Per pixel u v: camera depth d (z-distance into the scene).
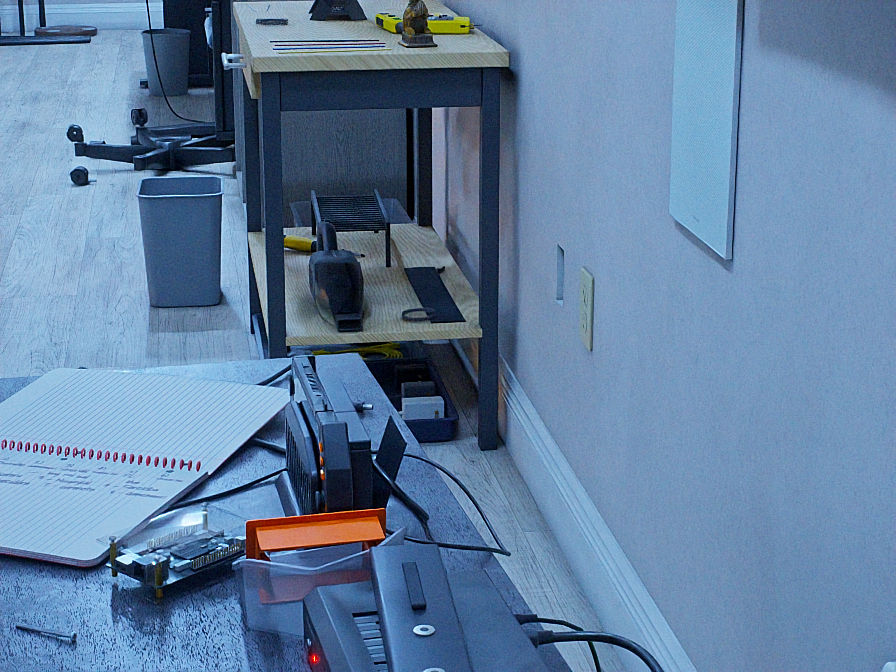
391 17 3.415
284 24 3.492
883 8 1.530
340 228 3.694
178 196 4.206
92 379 1.826
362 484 1.418
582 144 2.692
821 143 1.693
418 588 1.194
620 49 2.438
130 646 1.279
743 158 1.929
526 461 3.175
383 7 3.804
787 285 1.807
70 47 8.930
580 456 2.802
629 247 2.438
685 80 2.106
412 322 3.320
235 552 1.403
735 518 2.015
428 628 1.142
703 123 2.042
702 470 2.137
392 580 1.216
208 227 4.245
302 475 1.462
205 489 1.573
